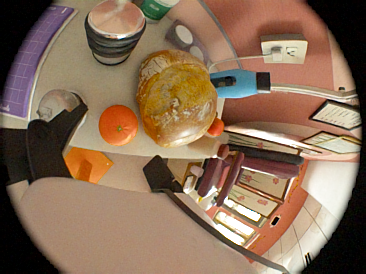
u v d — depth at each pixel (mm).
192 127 138
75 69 70
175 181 93
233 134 1364
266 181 871
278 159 415
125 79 132
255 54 169
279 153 419
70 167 517
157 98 111
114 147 145
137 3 75
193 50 195
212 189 822
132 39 65
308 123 249
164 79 107
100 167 747
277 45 86
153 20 107
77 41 52
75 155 556
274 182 786
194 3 83
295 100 214
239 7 65
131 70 133
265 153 494
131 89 144
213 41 181
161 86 107
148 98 117
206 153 230
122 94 136
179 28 136
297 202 888
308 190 633
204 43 199
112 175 856
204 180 808
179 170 1031
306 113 213
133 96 150
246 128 1037
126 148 161
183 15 120
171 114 113
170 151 235
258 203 846
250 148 590
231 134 1392
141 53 133
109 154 813
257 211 836
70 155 518
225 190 559
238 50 188
